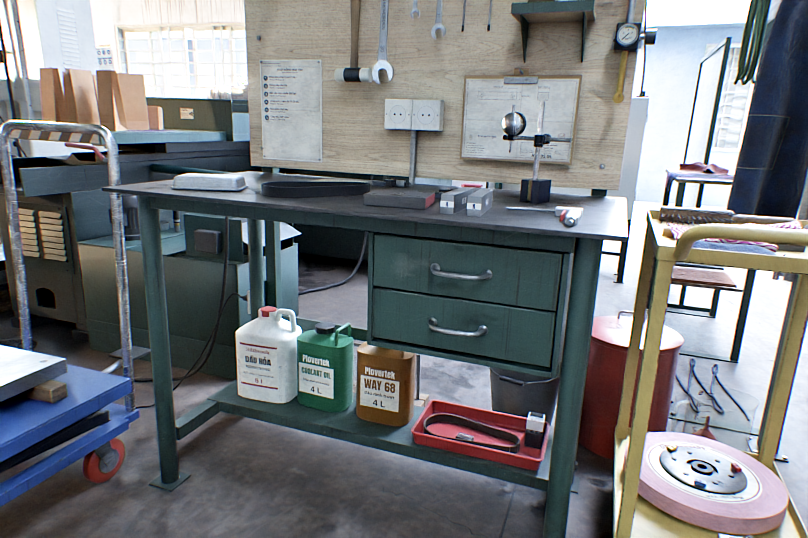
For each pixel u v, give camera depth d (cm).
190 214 225.7
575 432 116.0
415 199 120.9
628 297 357.6
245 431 191.5
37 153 457.2
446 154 164.8
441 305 119.1
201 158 313.7
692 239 96.1
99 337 249.9
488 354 117.9
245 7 176.8
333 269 400.4
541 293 110.9
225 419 198.6
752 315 330.8
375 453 181.1
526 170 157.8
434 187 163.0
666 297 106.4
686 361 261.9
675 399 224.7
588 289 107.7
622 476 146.8
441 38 157.8
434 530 148.2
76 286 254.0
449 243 115.3
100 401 152.3
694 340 288.4
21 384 143.0
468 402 216.1
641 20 139.9
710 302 353.0
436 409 174.0
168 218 295.9
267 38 176.6
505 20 150.8
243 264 218.4
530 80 149.4
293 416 169.8
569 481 119.0
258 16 175.9
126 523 147.7
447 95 160.8
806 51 191.2
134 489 160.9
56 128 155.8
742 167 201.0
